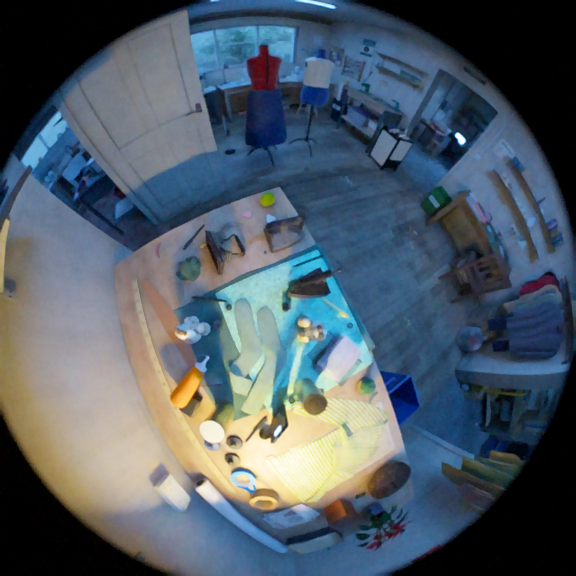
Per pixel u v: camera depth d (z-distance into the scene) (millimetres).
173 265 596
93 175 834
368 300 1520
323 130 2200
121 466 207
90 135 396
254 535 266
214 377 513
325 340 549
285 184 1804
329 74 844
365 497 381
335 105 2020
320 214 1716
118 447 249
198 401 475
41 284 196
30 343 119
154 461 334
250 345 533
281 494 402
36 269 176
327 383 517
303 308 571
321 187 1816
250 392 498
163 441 442
